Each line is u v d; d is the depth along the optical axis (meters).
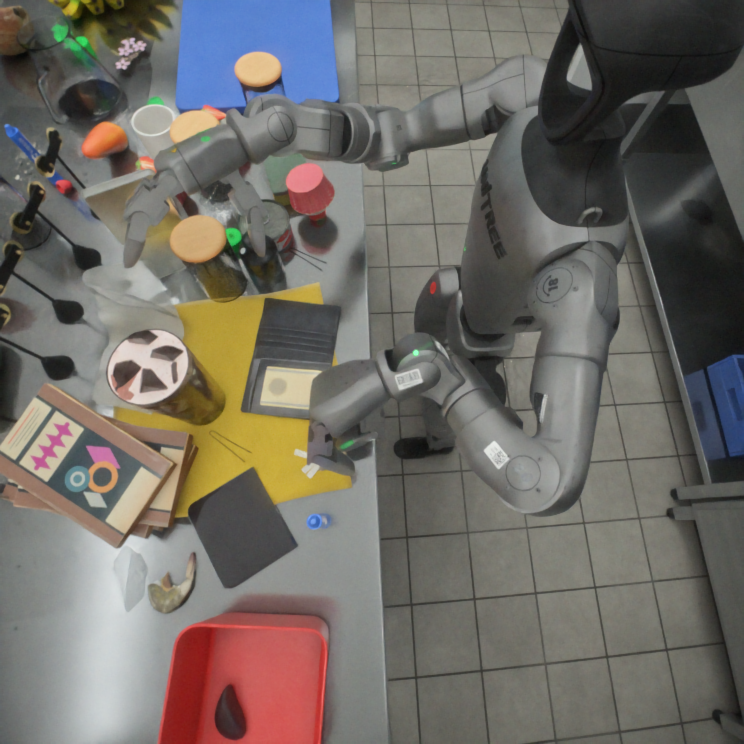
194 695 0.447
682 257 1.549
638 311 1.696
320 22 0.800
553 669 1.284
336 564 0.522
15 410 0.556
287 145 0.437
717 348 1.439
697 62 0.288
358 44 2.080
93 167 0.684
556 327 0.406
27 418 0.475
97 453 0.473
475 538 1.392
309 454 0.465
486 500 1.432
